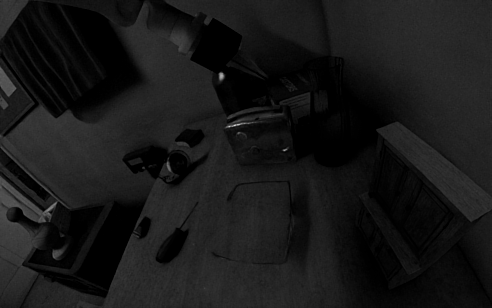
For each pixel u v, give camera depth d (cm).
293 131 40.1
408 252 15.9
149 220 43.1
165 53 62.5
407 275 15.3
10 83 64.1
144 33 57.6
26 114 77.4
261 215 35.2
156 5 31.1
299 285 23.9
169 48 61.4
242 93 56.3
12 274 123.3
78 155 96.2
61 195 126.8
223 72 53.0
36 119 79.7
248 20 55.8
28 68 52.2
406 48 23.1
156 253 35.1
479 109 14.0
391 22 24.3
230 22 56.2
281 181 36.6
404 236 16.5
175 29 34.6
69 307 111.4
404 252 16.1
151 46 60.7
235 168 47.9
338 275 23.1
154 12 31.6
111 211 93.3
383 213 20.2
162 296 27.7
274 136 39.5
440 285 16.9
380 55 31.0
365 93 43.0
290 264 26.7
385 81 32.2
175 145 68.3
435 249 12.0
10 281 119.0
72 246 78.4
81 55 52.8
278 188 38.8
